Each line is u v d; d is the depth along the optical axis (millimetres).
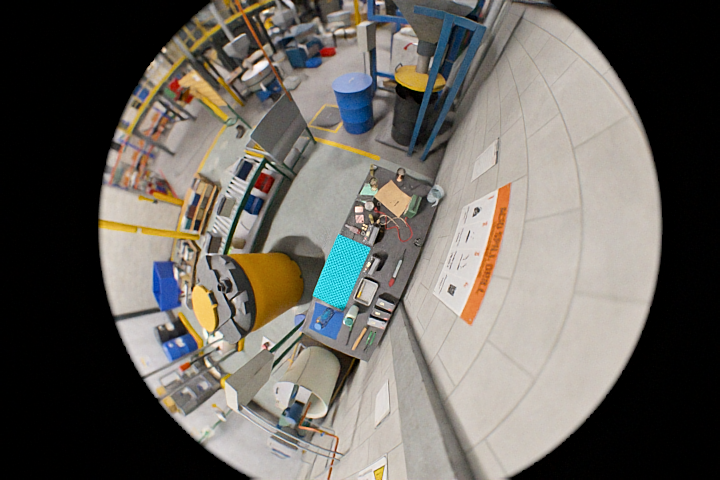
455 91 1016
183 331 1536
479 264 533
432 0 315
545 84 261
